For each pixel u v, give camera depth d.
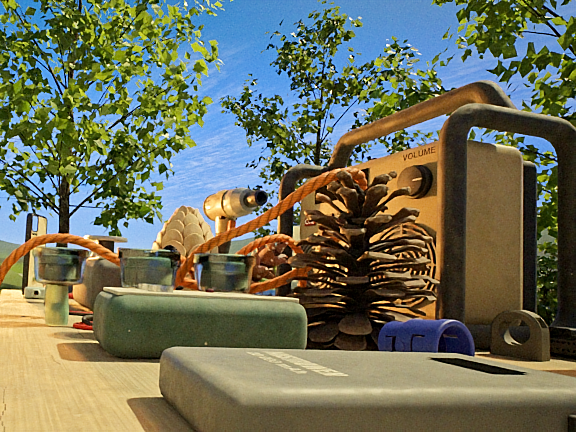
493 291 0.437
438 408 0.136
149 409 0.177
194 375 0.151
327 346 0.334
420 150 0.466
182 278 0.432
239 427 0.125
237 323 0.285
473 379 0.155
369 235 0.354
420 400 0.136
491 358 0.363
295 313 0.294
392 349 0.282
